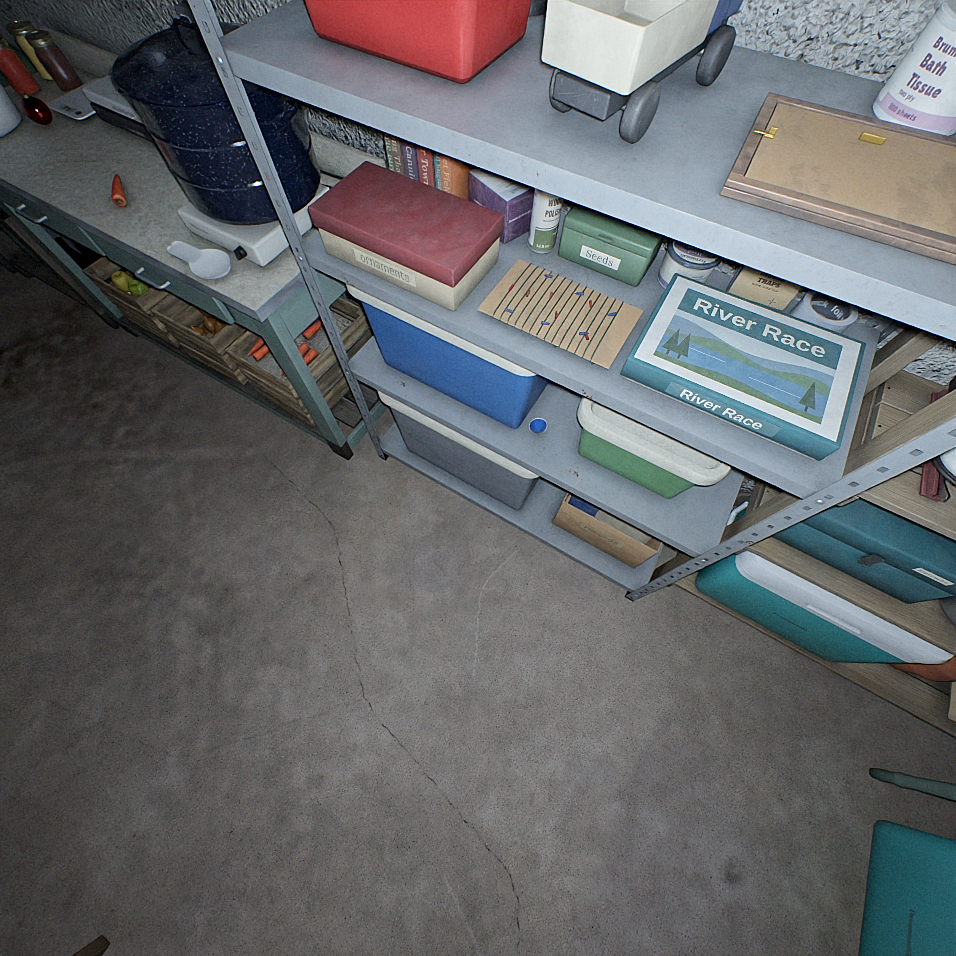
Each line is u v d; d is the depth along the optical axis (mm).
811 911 1241
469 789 1354
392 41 605
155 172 1294
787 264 481
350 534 1710
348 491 1790
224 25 924
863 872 1281
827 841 1311
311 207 863
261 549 1679
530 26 694
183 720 1426
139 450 1861
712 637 1559
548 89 610
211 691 1464
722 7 536
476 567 1659
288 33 672
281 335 1190
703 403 762
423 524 1732
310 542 1694
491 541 1705
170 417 1936
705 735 1426
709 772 1382
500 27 602
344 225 848
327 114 1198
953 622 1031
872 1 596
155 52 865
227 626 1555
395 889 1249
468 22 546
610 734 1424
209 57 858
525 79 621
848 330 878
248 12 1081
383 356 1288
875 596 1064
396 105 586
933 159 518
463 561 1668
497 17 585
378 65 633
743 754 1404
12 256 2202
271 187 835
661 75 546
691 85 619
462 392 1206
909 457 582
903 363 849
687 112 587
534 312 867
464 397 1225
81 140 1359
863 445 775
